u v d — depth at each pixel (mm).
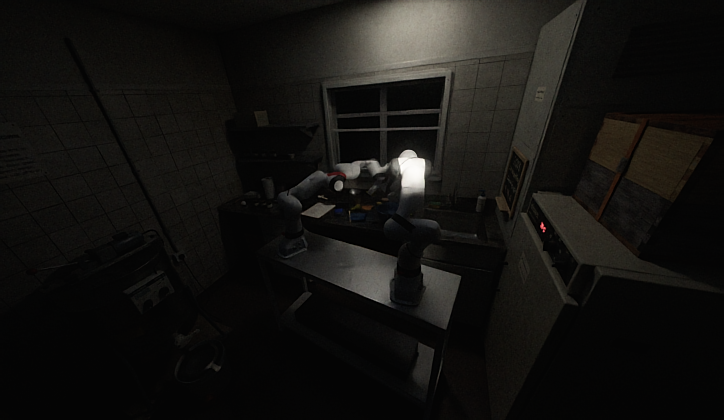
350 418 1478
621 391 816
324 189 2559
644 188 730
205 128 2265
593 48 940
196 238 2320
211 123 2315
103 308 1261
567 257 805
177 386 1695
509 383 1132
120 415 1589
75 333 1605
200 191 2298
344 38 1846
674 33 849
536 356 898
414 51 1708
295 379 1711
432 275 1283
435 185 2087
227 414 1547
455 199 1730
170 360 1877
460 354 1782
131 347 1411
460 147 1872
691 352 674
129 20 1665
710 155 571
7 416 1050
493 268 1604
